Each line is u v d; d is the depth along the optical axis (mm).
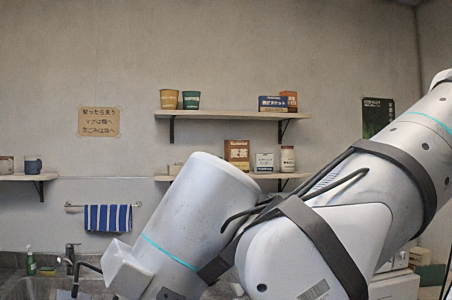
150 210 1674
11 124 1507
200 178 360
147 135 1671
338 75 1914
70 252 1498
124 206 1591
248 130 1791
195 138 1727
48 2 1534
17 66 1507
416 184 269
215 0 1740
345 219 245
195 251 340
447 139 284
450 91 319
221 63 1753
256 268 233
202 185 357
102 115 1615
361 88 1952
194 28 1717
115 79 1629
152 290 325
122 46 1633
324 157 1897
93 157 1610
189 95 1589
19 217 1516
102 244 1618
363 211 253
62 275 1488
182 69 1706
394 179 270
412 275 1464
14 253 1492
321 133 1891
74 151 1587
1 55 1483
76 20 1574
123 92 1640
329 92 1901
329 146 1903
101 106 1615
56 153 1566
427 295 1485
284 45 1834
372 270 242
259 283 230
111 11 1615
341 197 268
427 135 288
